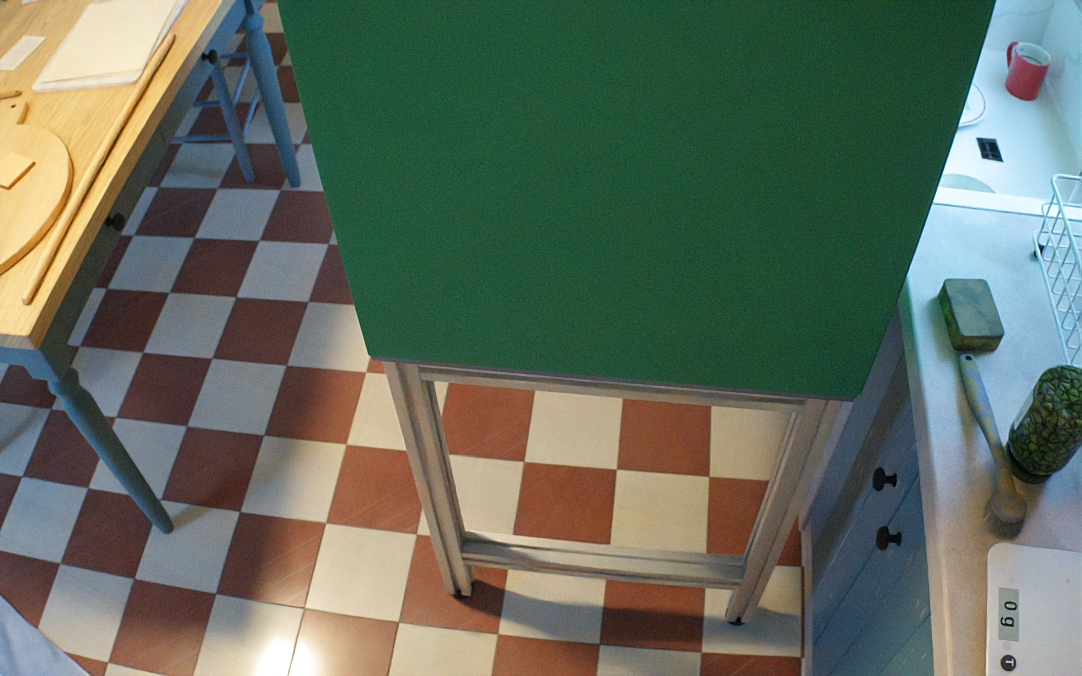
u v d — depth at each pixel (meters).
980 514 0.969
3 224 1.518
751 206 0.935
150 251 2.552
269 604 1.899
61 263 1.475
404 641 1.842
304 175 2.703
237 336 2.345
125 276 2.498
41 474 2.112
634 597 1.878
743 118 0.850
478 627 1.855
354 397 2.215
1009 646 0.854
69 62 1.830
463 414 2.172
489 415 2.167
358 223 1.039
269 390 2.238
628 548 1.705
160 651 1.834
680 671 1.775
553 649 1.819
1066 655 0.840
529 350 1.177
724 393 1.216
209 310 2.404
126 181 1.718
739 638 1.808
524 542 1.723
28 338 1.389
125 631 1.862
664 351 1.140
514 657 1.812
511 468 2.079
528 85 0.859
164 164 2.783
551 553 1.718
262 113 2.902
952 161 1.613
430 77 0.867
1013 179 1.581
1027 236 1.222
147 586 1.928
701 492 2.018
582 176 0.939
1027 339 1.112
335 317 2.367
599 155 0.914
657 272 1.033
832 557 1.611
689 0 0.761
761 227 0.956
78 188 1.562
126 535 2.006
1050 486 0.982
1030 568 0.904
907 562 1.164
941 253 1.208
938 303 1.155
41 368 1.490
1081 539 0.937
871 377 1.461
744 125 0.857
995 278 1.177
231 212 2.627
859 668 1.325
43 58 1.880
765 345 1.103
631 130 0.883
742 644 1.800
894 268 0.969
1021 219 1.243
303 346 2.315
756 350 1.113
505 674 1.791
